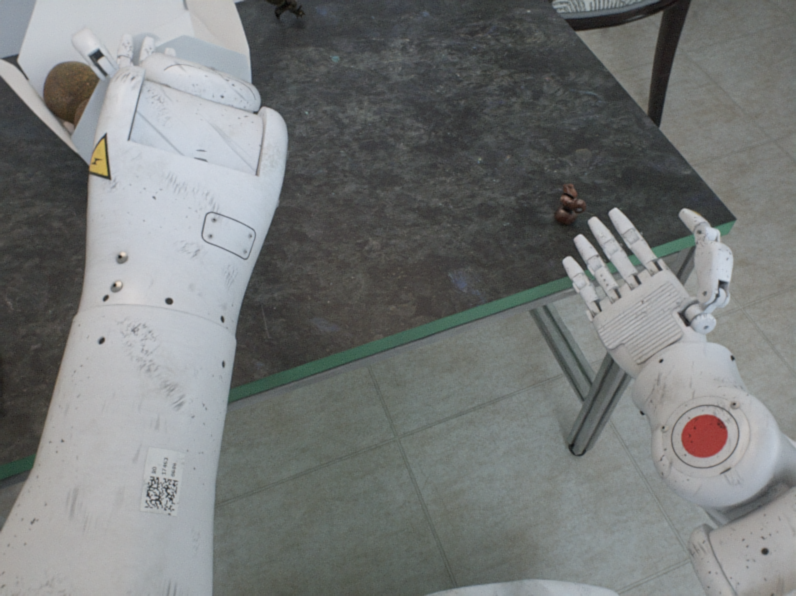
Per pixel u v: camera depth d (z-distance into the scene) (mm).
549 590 818
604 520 1229
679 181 727
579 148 761
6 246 707
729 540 371
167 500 271
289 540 1228
